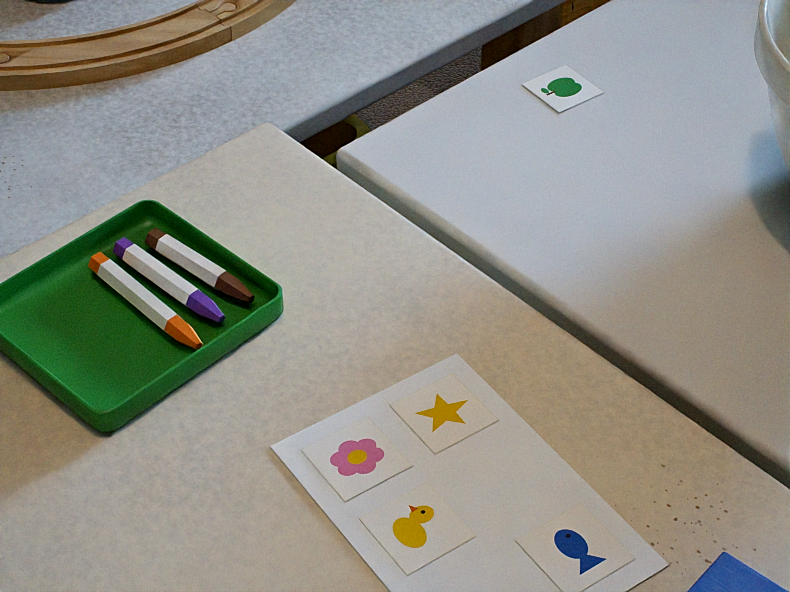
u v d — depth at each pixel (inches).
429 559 24.87
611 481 26.22
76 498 25.83
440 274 30.06
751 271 31.97
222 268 29.31
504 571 24.75
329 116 38.48
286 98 38.32
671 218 33.21
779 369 29.88
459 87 36.72
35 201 35.26
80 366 27.94
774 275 31.89
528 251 32.37
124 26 39.78
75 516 25.55
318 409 27.38
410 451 26.61
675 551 25.14
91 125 37.41
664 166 34.55
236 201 31.64
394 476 26.19
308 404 27.47
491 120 35.76
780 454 28.29
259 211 31.41
